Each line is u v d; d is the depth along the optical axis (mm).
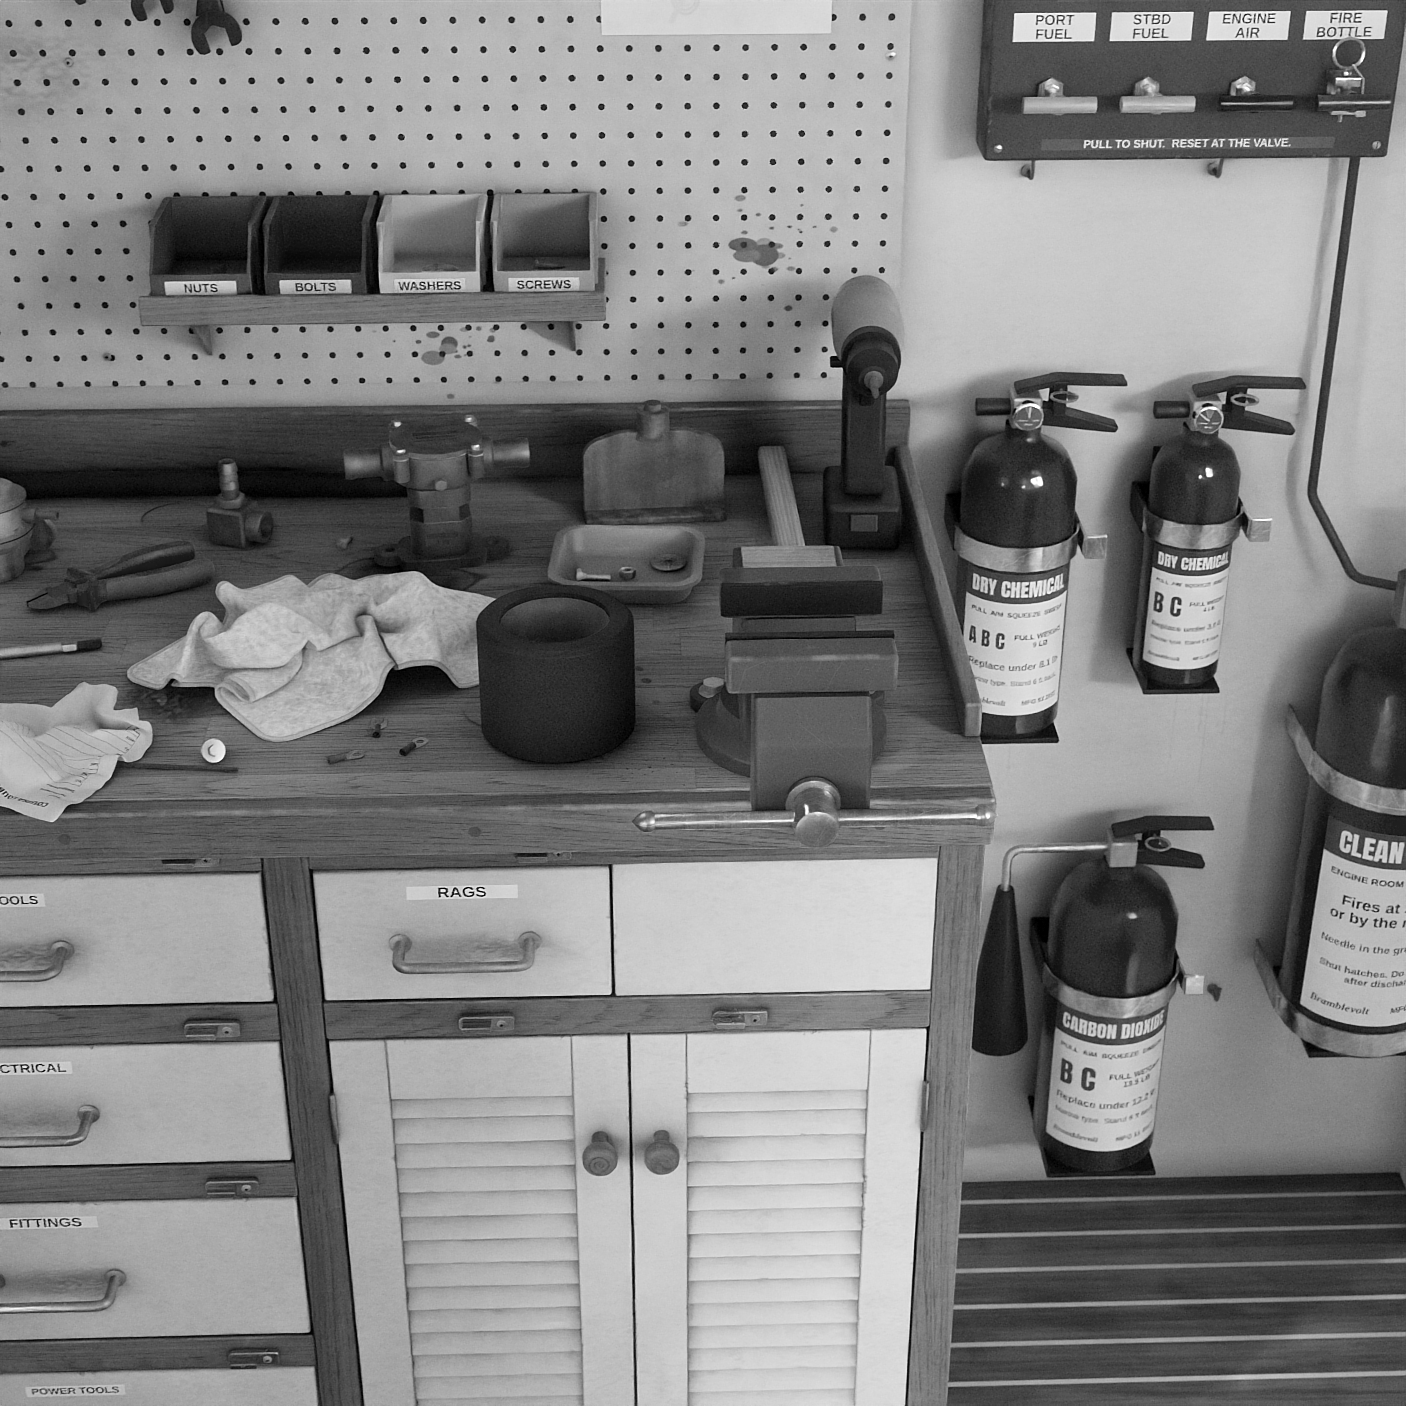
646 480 2149
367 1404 2046
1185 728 2420
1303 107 2048
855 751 1581
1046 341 2209
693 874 1792
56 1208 1928
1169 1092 2652
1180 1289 2551
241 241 2101
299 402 2213
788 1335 2031
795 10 2027
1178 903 2526
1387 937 2342
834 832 1562
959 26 2063
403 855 1772
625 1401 2055
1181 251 2170
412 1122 1908
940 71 2082
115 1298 1977
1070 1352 2469
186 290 2005
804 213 2116
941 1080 1894
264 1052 1857
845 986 1848
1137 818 2388
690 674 1892
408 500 2193
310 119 2060
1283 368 2230
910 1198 1953
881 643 1586
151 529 2136
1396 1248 2608
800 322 2166
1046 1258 2594
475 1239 1972
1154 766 2441
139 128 2058
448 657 1904
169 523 2148
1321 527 2313
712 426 2219
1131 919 2370
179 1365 2017
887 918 1817
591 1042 1863
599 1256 1973
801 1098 1905
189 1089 1873
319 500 2193
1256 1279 2565
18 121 2052
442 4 2015
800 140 2083
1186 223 2157
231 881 1778
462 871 1781
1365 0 2004
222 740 1799
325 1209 1938
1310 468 2239
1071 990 2413
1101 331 2206
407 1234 1959
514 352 2171
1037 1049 2616
